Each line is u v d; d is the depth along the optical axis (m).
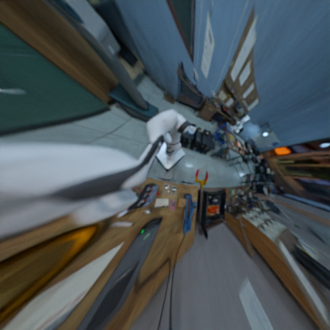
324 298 0.725
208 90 2.080
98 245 0.503
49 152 0.165
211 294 0.580
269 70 1.887
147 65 1.945
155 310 0.556
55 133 1.061
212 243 0.743
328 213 3.447
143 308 0.558
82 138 1.095
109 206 0.231
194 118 2.591
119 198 0.242
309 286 0.676
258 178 4.124
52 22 1.124
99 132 1.162
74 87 1.122
